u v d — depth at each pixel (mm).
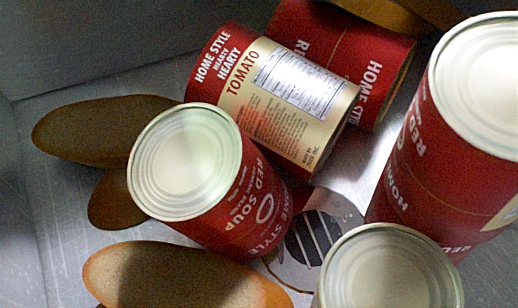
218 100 399
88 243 453
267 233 405
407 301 319
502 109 251
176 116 371
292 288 432
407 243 334
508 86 256
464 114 251
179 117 370
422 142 275
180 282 404
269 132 394
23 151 490
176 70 525
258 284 411
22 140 495
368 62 430
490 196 269
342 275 326
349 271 327
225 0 488
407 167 303
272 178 394
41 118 469
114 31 476
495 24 272
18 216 426
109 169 457
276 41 449
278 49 406
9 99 507
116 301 390
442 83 258
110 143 445
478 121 249
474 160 249
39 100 513
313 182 472
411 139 288
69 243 453
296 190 467
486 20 271
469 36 269
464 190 273
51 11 437
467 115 250
